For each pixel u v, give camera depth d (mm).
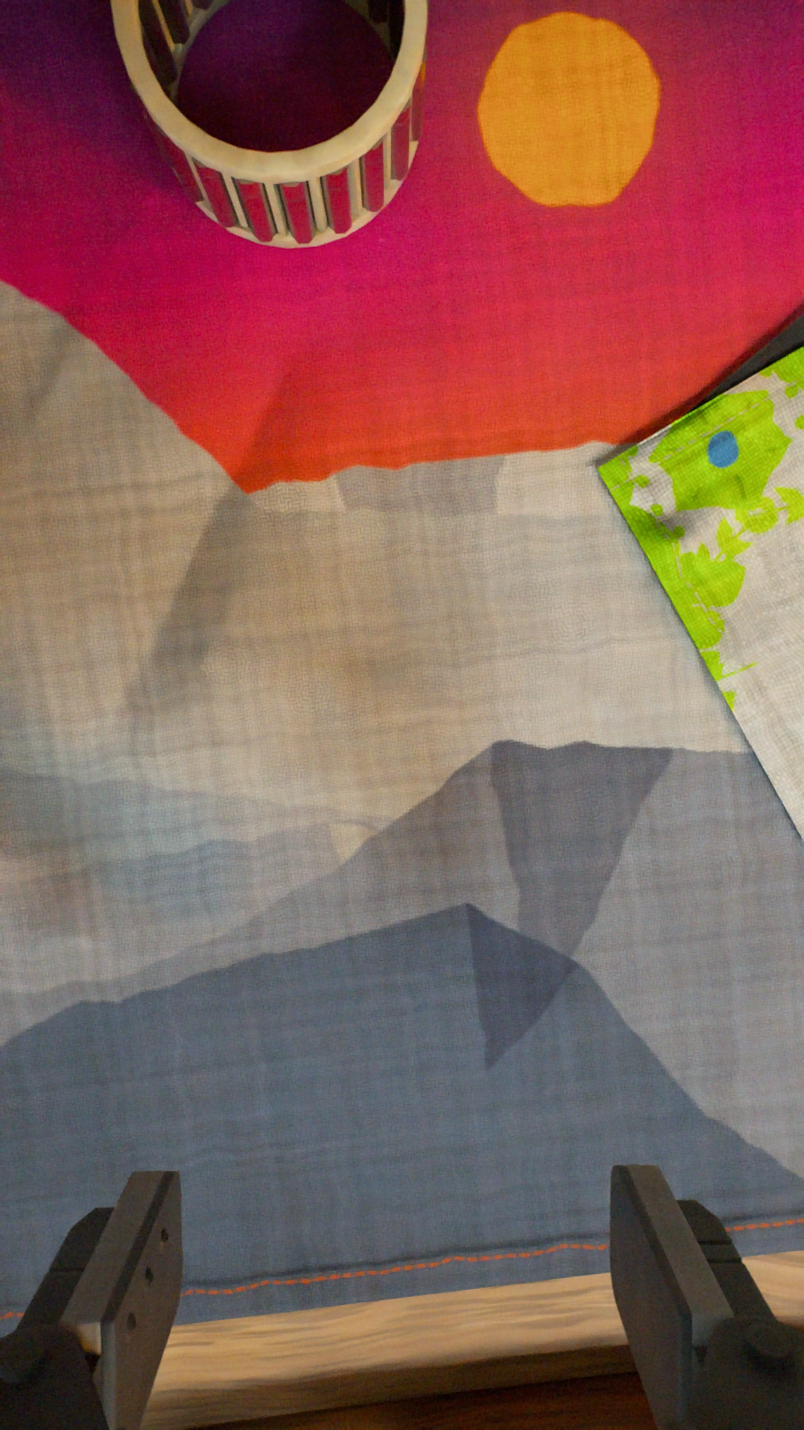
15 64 196
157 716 208
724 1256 138
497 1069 215
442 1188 218
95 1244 142
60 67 196
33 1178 217
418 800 210
